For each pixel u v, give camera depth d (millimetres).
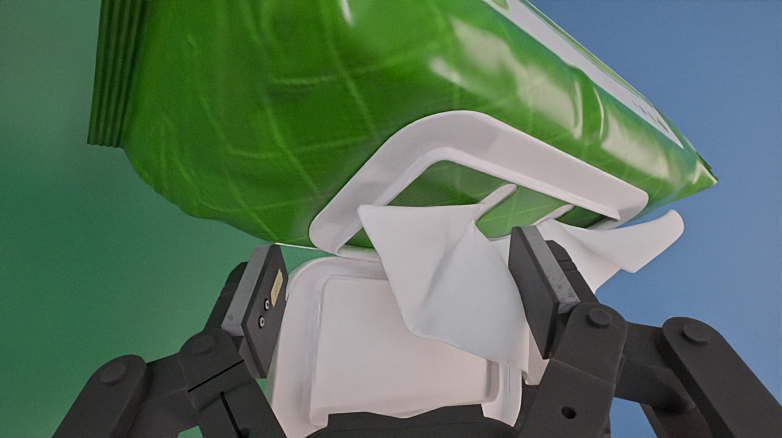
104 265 185
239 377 89
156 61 104
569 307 103
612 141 135
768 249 618
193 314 229
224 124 105
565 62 123
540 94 109
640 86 578
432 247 125
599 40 570
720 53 537
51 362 163
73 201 175
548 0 567
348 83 92
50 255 165
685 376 84
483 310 127
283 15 80
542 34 123
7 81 156
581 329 93
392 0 82
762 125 556
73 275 173
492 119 105
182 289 224
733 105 556
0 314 149
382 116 99
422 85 93
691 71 554
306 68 89
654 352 92
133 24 101
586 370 84
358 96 95
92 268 180
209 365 92
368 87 93
